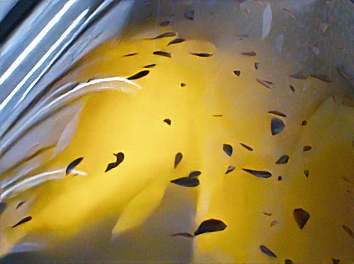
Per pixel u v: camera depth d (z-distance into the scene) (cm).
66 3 18.5
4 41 19.6
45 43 19.0
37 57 19.2
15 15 20.4
